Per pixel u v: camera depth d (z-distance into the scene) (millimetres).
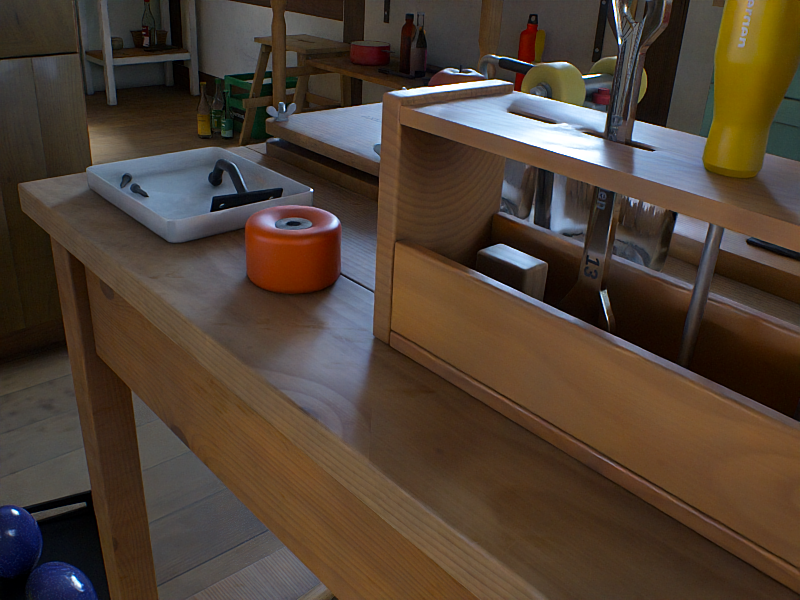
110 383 676
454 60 2976
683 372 277
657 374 282
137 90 4555
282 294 453
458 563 287
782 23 245
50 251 1715
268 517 472
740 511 269
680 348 314
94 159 3252
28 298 1720
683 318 349
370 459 319
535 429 337
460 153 387
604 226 327
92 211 562
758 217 238
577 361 309
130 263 482
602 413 306
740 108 262
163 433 1564
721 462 270
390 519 315
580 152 292
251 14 3946
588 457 318
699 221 556
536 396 332
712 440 271
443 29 2977
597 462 315
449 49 2981
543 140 305
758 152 269
